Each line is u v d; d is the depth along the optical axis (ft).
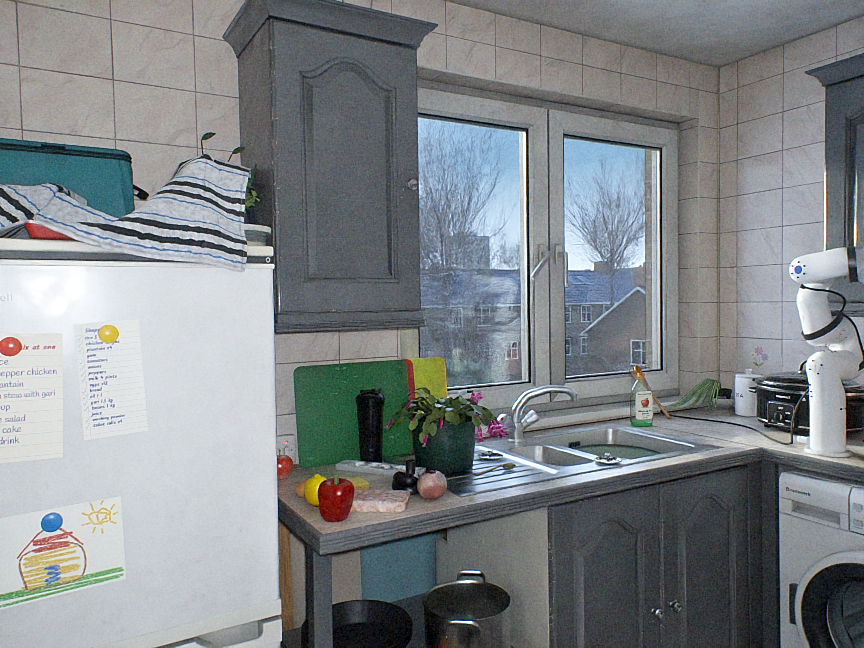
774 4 7.583
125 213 4.845
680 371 9.828
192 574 4.060
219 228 4.118
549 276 8.478
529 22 7.902
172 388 3.981
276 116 5.331
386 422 6.890
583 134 8.731
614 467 6.258
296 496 5.490
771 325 9.036
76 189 4.676
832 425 6.621
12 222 3.987
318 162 5.515
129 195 4.885
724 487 6.775
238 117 6.211
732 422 8.432
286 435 6.406
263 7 5.310
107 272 3.795
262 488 4.270
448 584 6.232
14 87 5.335
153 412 3.930
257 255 4.236
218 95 6.124
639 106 8.838
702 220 9.522
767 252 9.057
